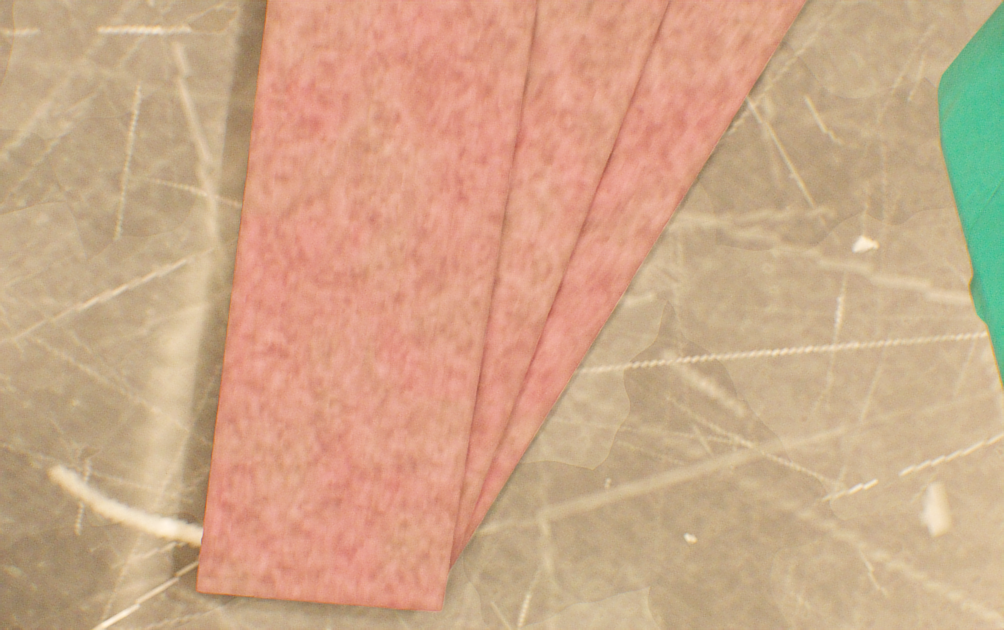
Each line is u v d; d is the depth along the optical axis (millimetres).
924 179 185
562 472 189
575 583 192
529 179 180
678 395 188
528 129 179
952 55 182
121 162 177
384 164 178
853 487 193
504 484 189
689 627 195
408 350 182
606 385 187
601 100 179
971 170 51
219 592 187
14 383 181
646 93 179
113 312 180
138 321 181
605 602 193
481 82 177
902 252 187
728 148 182
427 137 177
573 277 183
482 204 179
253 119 175
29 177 176
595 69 178
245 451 183
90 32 173
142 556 187
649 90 179
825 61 181
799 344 188
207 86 176
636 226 183
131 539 186
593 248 183
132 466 184
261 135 176
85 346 181
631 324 186
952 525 195
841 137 183
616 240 183
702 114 180
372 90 176
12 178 176
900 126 183
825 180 184
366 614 191
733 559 193
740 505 192
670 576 193
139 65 175
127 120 176
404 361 183
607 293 184
